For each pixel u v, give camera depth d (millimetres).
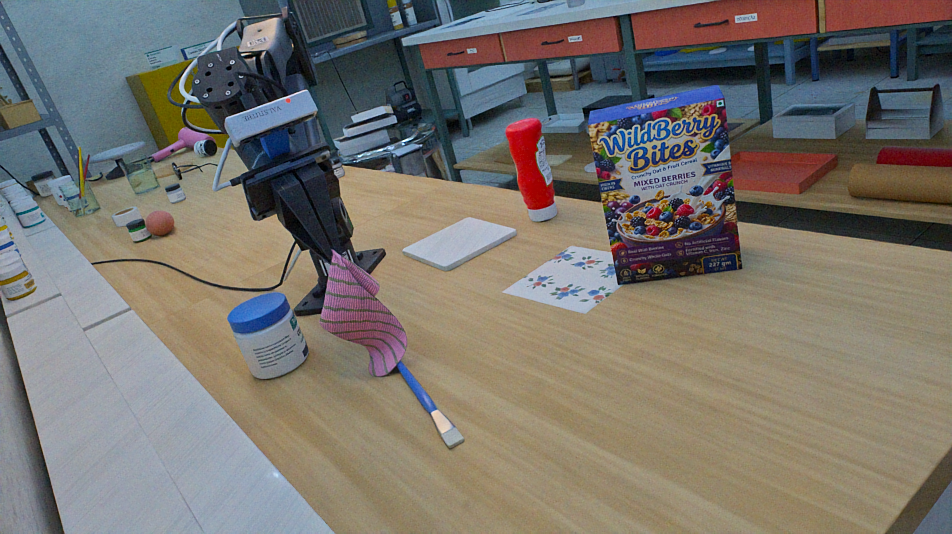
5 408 651
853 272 710
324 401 747
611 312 761
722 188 735
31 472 597
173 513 472
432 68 3369
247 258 1279
